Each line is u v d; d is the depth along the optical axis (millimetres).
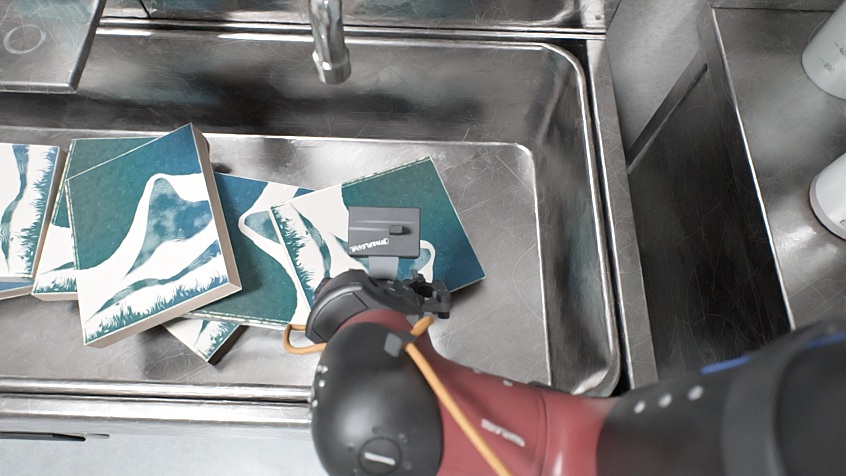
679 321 794
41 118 850
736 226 664
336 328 428
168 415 495
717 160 710
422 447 312
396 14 670
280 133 867
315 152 861
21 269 711
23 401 497
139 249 675
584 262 608
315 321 426
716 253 705
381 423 308
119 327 643
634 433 254
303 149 863
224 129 861
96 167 733
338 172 847
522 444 328
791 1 701
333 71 411
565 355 667
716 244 706
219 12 675
